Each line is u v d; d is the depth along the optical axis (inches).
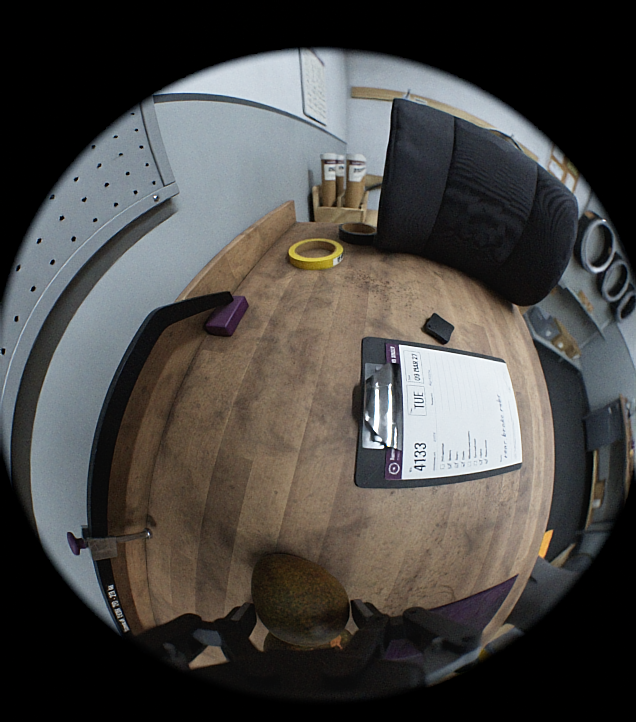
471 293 10.35
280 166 9.69
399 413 6.61
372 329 8.76
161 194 2.97
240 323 9.29
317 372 7.86
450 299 9.88
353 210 18.32
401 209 7.25
